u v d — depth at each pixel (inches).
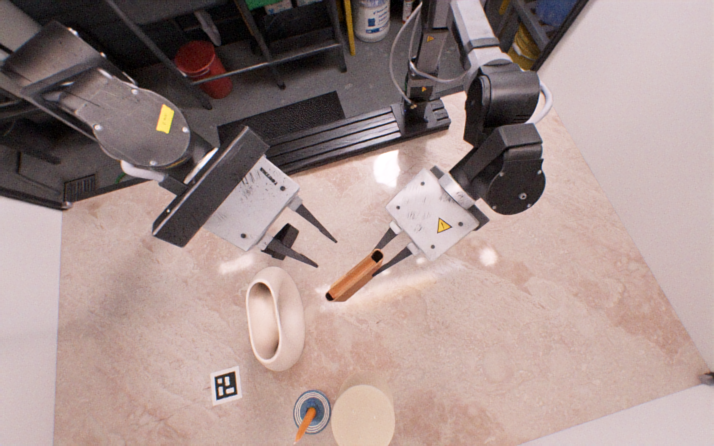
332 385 26.21
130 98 7.13
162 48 72.10
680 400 23.48
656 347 25.70
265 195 11.74
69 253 31.40
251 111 69.43
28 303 27.28
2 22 46.14
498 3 75.33
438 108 32.53
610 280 27.57
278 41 59.65
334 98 69.04
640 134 24.88
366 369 26.44
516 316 27.08
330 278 29.07
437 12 14.88
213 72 63.63
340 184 32.08
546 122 32.98
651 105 23.38
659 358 25.44
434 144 32.92
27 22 50.16
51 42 7.52
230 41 75.57
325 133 32.30
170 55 74.39
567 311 26.97
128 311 29.19
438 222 13.17
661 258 26.26
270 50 63.24
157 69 74.97
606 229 29.02
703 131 20.60
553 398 24.98
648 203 25.95
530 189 9.75
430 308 27.71
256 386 26.52
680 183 22.98
